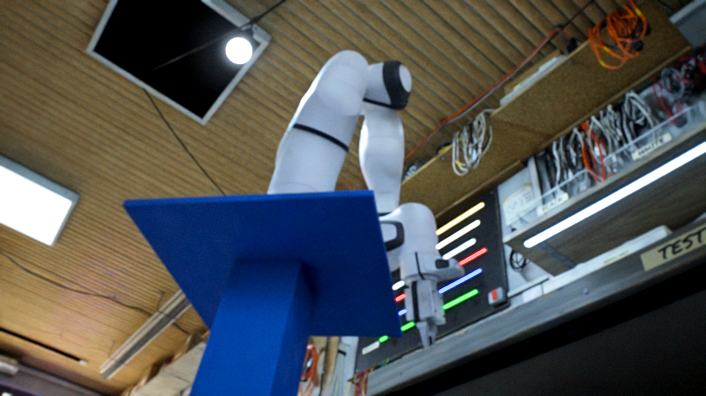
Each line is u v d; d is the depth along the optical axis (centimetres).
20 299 413.2
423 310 104.6
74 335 448.1
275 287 70.5
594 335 77.9
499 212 220.8
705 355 79.0
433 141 254.0
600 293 69.4
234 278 72.8
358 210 65.1
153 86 240.0
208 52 224.0
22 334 459.1
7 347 483.2
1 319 441.9
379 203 129.3
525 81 207.6
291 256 73.5
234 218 68.7
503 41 212.7
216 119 258.0
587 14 201.1
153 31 219.2
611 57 184.6
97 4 218.7
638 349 79.6
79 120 267.6
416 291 106.9
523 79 209.8
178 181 293.4
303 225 68.3
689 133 128.2
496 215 220.2
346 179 278.6
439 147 242.1
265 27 219.1
